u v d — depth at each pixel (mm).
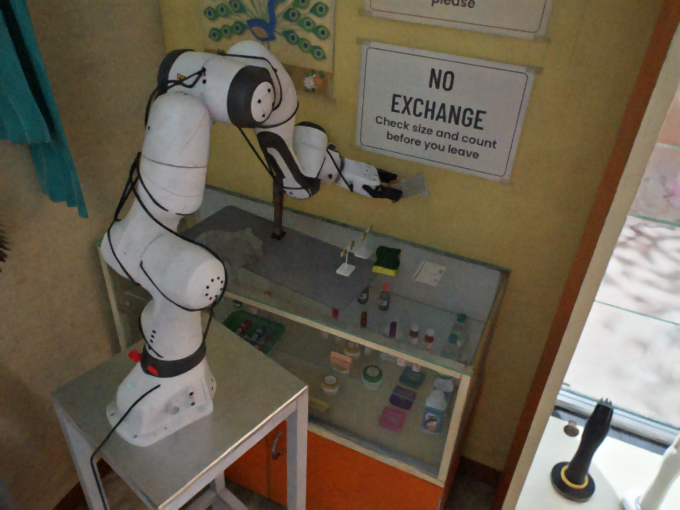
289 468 1403
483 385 1890
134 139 1743
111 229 1039
